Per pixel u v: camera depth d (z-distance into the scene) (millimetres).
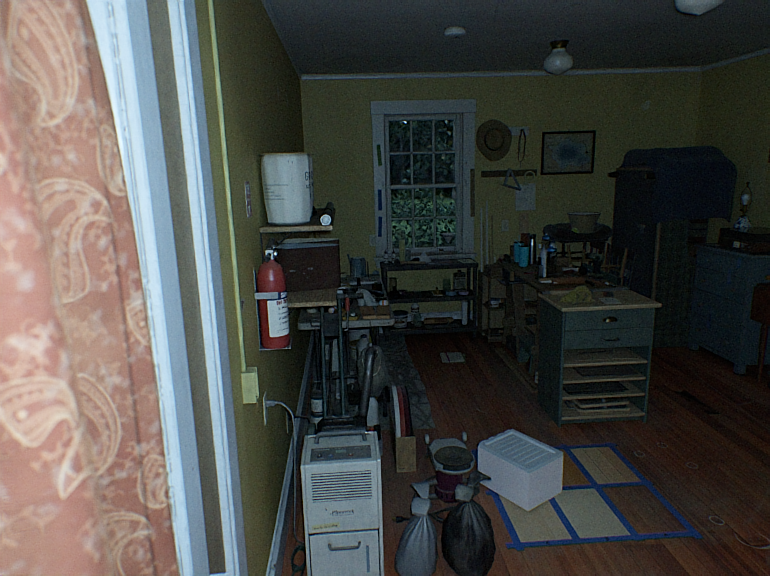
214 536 1382
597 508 2773
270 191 2290
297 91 4794
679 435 3476
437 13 3203
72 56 528
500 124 5375
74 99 534
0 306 386
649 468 3117
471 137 5385
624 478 3025
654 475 3048
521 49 4312
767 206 4683
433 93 5290
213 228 1371
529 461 2793
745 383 4239
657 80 5427
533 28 3641
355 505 2211
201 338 1331
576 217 5292
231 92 1842
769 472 3060
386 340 5415
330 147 5322
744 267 4267
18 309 393
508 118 5393
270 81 2915
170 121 1167
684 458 3212
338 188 5410
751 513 2717
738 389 4134
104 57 891
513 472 2782
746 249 4271
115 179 577
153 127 999
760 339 4191
